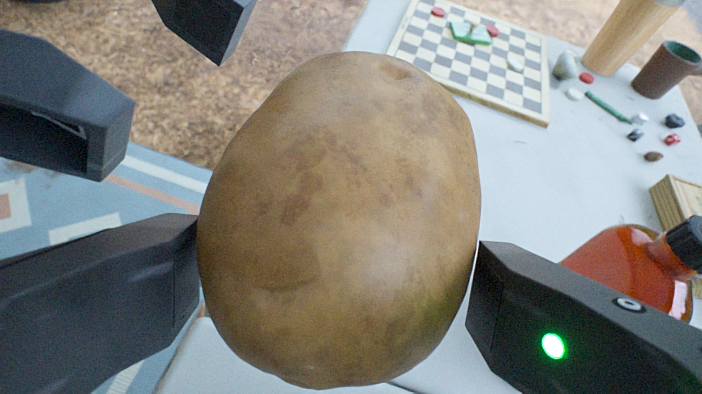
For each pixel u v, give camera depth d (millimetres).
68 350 69
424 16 749
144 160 1319
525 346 86
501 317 90
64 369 69
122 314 79
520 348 87
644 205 569
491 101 628
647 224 546
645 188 592
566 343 78
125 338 81
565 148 611
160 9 124
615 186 581
